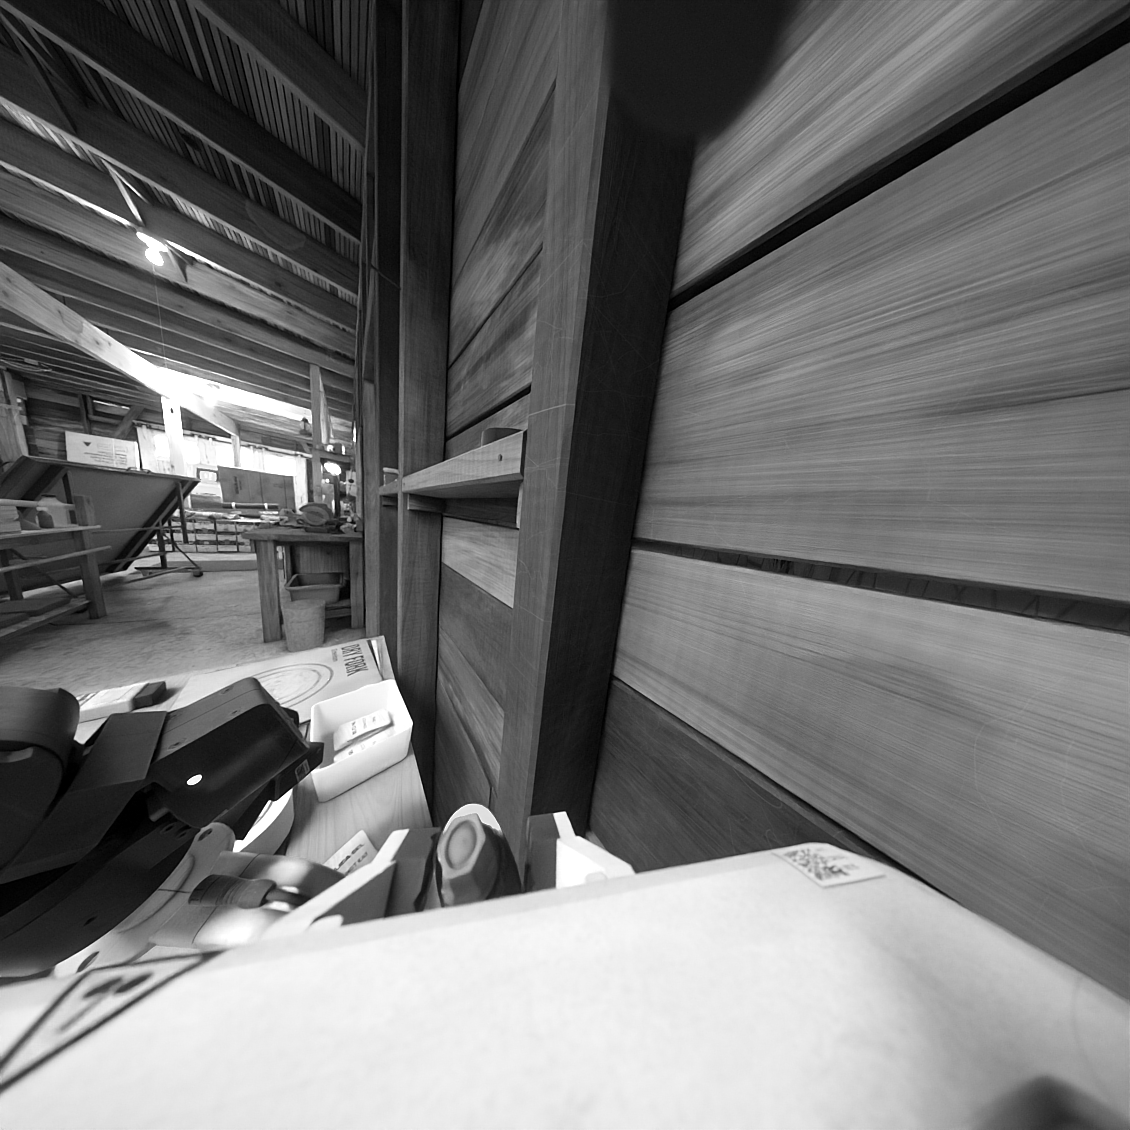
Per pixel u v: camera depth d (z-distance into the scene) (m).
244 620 2.178
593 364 0.148
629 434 0.185
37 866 0.108
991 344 0.097
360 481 2.089
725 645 0.168
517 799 0.198
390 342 0.959
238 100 1.260
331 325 2.787
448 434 0.612
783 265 0.143
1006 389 0.095
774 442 0.147
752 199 0.152
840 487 0.128
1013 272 0.094
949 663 0.105
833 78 0.126
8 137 1.425
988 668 0.098
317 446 3.285
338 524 2.609
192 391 4.789
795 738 0.142
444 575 0.661
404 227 0.505
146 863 0.138
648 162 0.147
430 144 0.506
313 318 2.689
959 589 0.117
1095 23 0.082
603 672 0.226
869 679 0.121
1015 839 0.095
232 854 0.171
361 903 0.058
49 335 3.019
